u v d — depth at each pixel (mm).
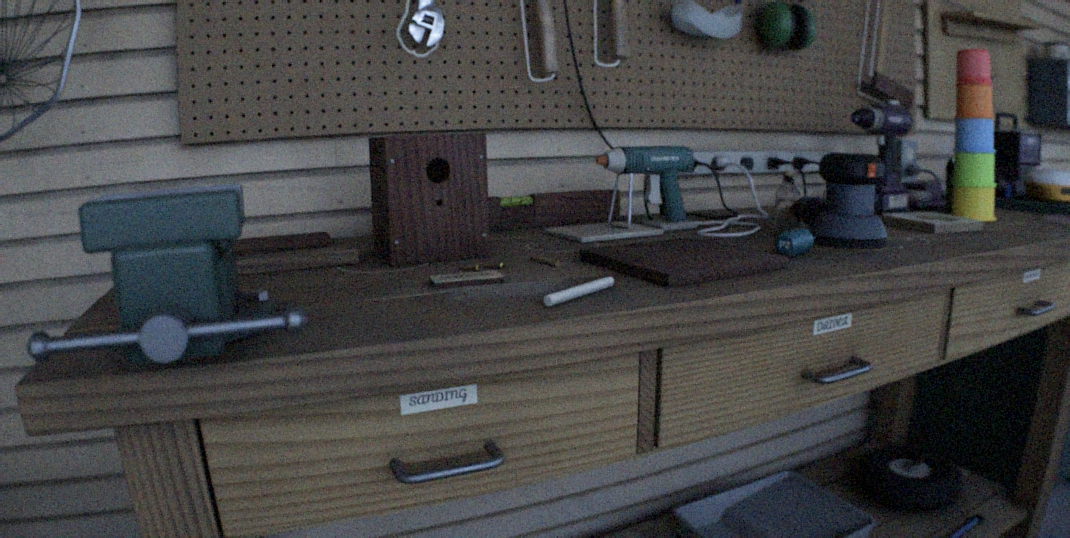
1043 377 1178
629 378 645
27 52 816
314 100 987
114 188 916
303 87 977
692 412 686
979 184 1118
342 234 1071
